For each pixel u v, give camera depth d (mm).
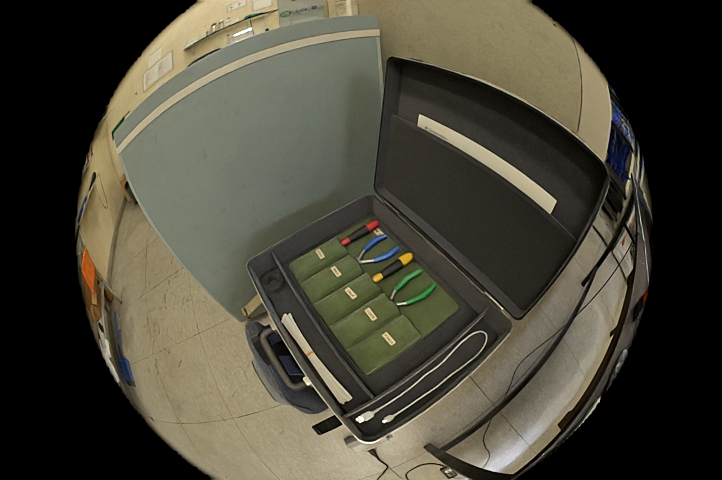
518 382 703
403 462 559
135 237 1403
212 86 362
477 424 508
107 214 1286
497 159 354
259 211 652
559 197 280
